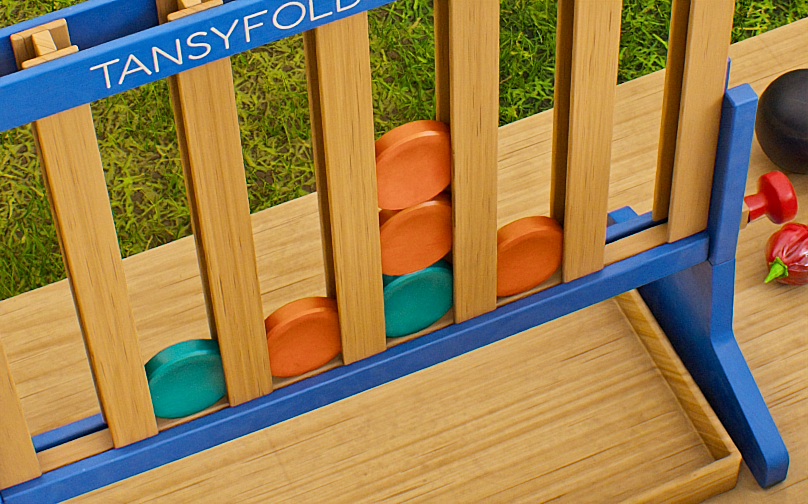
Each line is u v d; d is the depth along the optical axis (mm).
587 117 1123
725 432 1284
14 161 2276
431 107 2315
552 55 2362
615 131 1498
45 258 2157
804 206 1447
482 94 1073
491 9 1032
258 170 2260
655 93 1521
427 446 1317
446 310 1202
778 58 1541
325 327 1167
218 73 982
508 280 1210
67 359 1375
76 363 1373
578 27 1069
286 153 2275
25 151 2285
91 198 1005
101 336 1080
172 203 2232
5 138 2298
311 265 1424
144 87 2345
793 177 1465
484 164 1114
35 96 934
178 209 2221
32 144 2292
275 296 1407
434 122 1095
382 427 1328
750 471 1304
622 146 1488
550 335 1373
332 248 1140
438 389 1346
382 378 1201
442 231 1151
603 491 1291
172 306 1403
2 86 922
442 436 1322
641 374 1350
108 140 2293
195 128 1002
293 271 1421
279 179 2251
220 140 1015
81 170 989
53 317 1399
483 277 1185
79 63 932
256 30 964
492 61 1059
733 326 1380
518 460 1308
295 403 1183
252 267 1092
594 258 1218
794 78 1434
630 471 1300
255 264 1092
